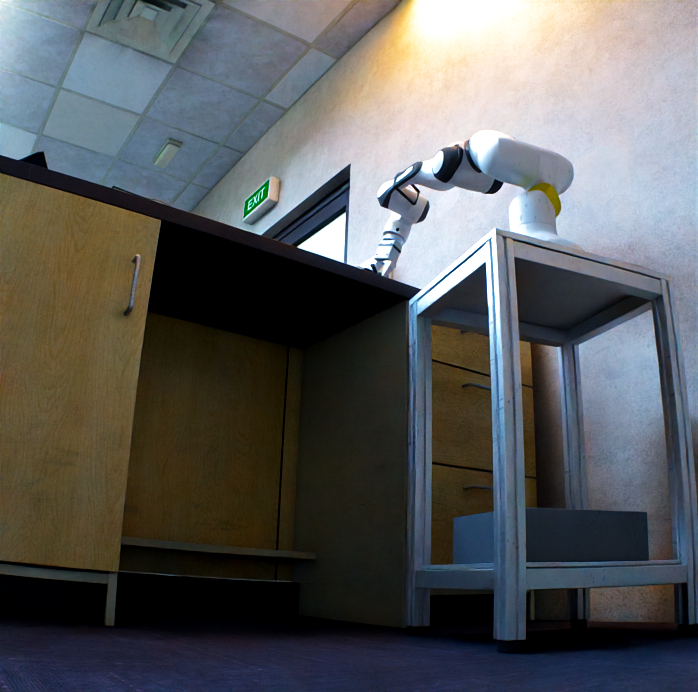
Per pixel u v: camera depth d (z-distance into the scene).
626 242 1.887
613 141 1.988
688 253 1.702
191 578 1.794
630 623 1.554
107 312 1.315
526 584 1.059
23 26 3.409
